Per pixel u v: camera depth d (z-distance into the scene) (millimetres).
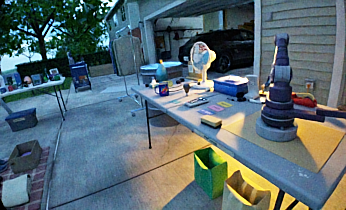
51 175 1648
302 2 1955
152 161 1775
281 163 538
